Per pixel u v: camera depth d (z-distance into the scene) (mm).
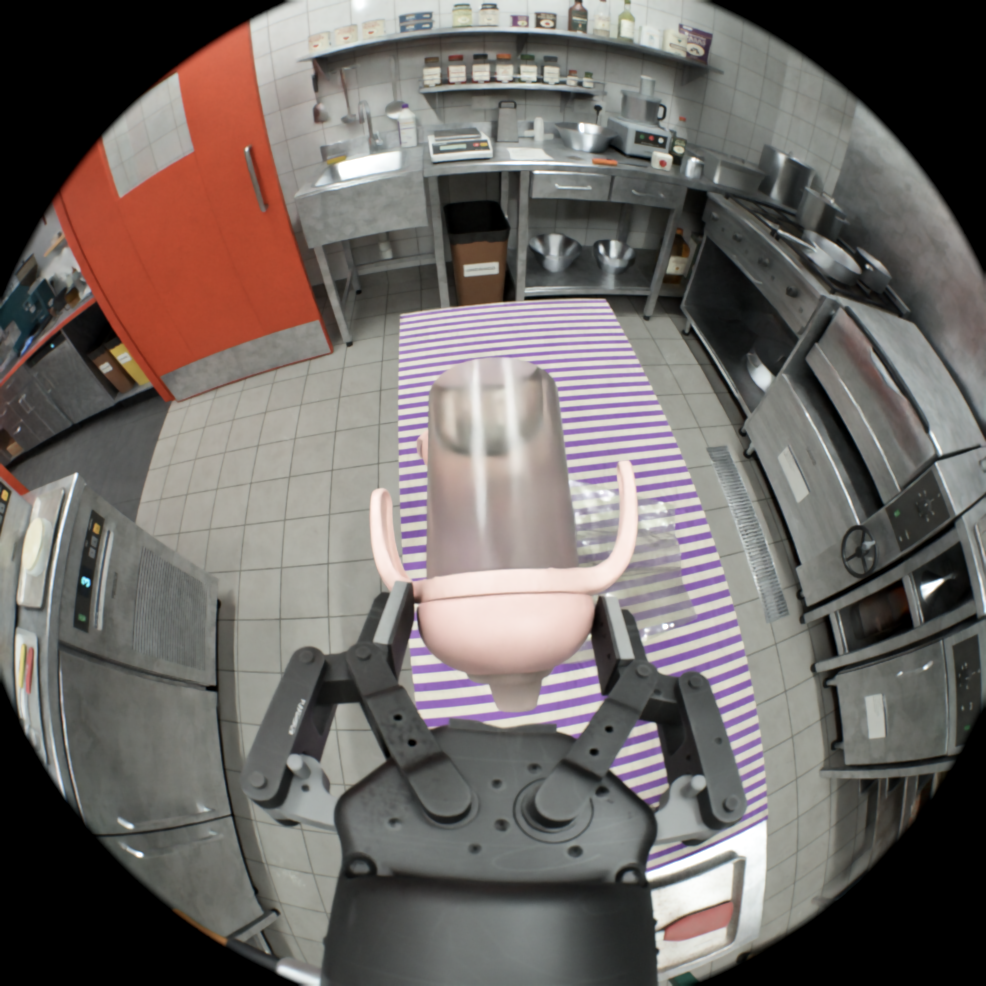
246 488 1546
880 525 786
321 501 1518
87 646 507
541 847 68
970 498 502
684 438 1666
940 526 544
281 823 75
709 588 467
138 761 523
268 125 1125
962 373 727
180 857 446
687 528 508
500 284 1830
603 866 62
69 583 497
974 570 422
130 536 768
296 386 1824
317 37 667
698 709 105
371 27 702
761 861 267
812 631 1227
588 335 688
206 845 583
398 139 1413
